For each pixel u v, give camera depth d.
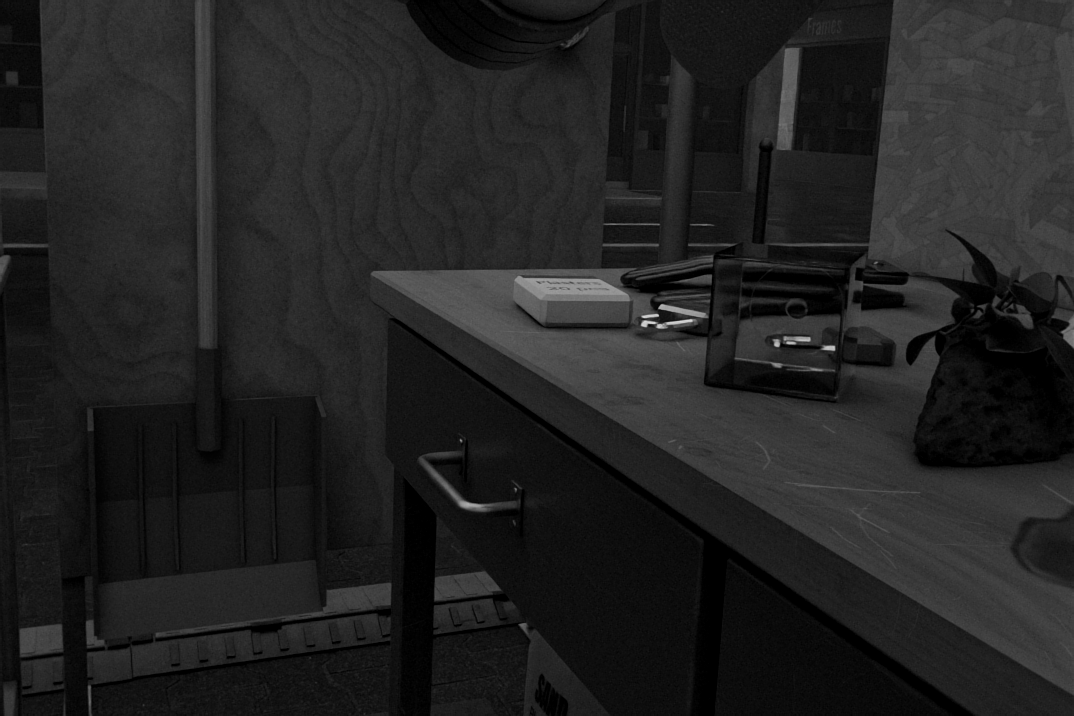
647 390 0.616
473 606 2.270
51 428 3.467
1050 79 0.998
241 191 1.681
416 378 0.912
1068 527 0.427
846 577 0.393
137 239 1.637
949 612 0.349
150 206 1.635
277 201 1.705
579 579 0.620
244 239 1.696
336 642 2.135
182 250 1.664
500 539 0.737
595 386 0.620
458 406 0.812
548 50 0.560
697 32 0.846
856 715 0.398
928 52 1.140
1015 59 1.035
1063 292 0.991
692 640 0.505
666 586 0.526
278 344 1.747
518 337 0.748
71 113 1.571
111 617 1.652
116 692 1.940
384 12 1.714
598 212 1.919
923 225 1.153
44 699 1.906
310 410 1.761
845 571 0.393
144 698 1.924
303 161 1.709
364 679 2.026
